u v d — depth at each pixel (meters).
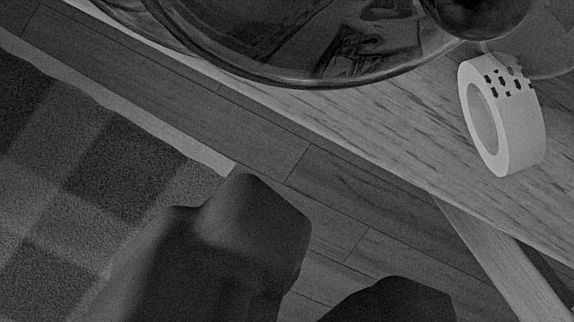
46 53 1.399
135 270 0.158
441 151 0.562
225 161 1.543
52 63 1.408
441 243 1.714
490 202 0.586
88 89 1.438
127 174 1.508
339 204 1.629
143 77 1.453
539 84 0.559
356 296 0.185
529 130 0.502
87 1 0.476
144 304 0.152
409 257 1.709
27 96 1.416
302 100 0.527
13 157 1.448
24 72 1.398
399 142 0.553
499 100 0.499
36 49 1.393
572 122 0.576
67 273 1.553
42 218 1.502
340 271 1.686
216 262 0.166
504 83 0.502
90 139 1.469
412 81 0.538
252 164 1.558
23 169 1.461
